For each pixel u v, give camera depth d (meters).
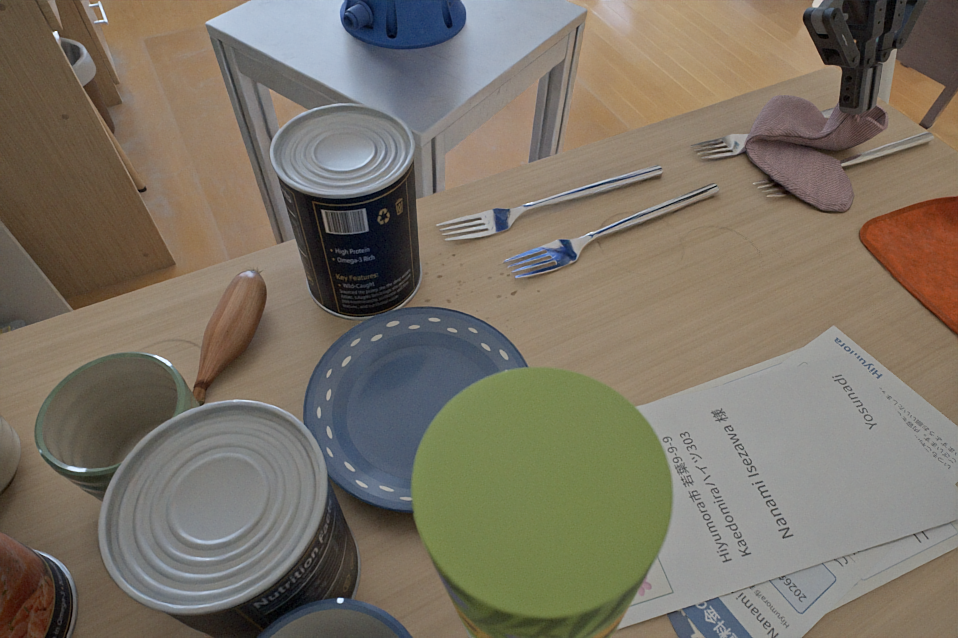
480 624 0.160
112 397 0.343
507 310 0.456
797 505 0.376
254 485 0.253
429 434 0.158
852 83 0.520
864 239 0.512
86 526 0.353
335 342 0.408
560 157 0.560
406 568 0.347
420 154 0.680
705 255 0.497
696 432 0.402
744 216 0.526
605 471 0.149
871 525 0.370
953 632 0.340
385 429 0.389
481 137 1.914
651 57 2.222
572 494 0.146
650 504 0.143
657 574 0.348
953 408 0.423
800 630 0.336
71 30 1.727
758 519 0.370
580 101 2.046
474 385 0.165
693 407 0.412
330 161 0.371
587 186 0.526
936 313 0.468
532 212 0.517
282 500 0.249
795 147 0.569
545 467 0.150
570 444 0.153
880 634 0.338
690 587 0.345
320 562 0.263
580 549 0.139
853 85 0.520
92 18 1.844
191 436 0.264
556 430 0.156
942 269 0.494
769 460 0.392
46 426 0.304
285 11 0.791
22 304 1.327
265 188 0.976
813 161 0.553
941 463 0.397
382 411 0.396
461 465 0.152
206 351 0.401
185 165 1.782
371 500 0.348
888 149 0.575
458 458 0.153
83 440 0.334
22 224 1.302
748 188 0.547
